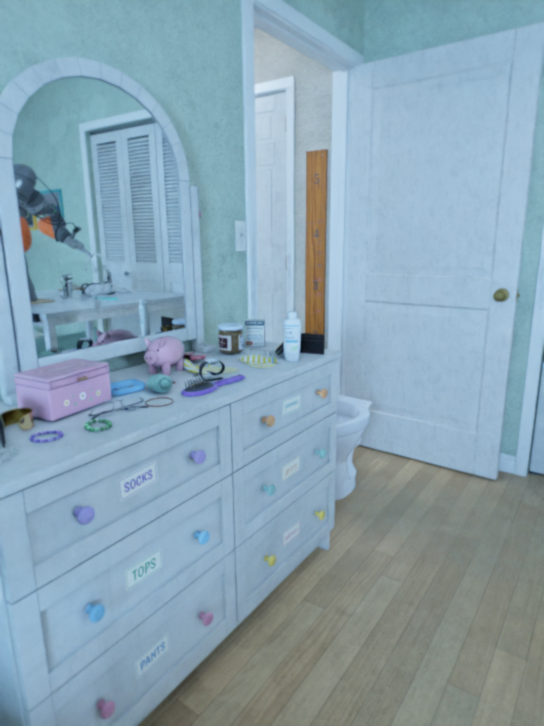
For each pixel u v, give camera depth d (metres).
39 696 0.918
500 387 2.367
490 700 1.303
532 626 1.551
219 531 1.322
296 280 3.079
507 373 2.337
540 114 2.191
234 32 1.770
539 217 2.272
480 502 2.283
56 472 0.878
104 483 0.987
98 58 1.351
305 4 2.099
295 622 1.574
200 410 1.173
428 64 2.275
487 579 1.766
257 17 1.923
